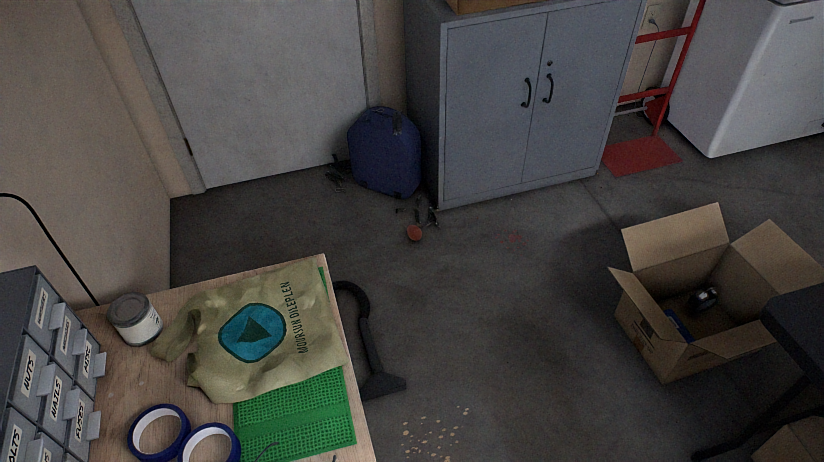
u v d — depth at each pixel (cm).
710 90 254.1
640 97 262.9
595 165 260.0
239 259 236.1
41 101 146.3
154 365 102.8
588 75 220.2
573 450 177.3
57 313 89.5
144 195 221.7
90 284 150.1
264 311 108.6
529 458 176.0
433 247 237.6
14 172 123.6
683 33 242.8
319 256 119.9
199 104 233.9
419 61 223.3
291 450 91.1
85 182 163.5
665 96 267.9
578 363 198.2
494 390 192.1
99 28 201.9
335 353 100.2
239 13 212.3
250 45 222.3
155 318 105.7
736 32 232.9
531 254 233.5
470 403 189.1
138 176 219.5
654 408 186.1
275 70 232.8
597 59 215.8
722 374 193.8
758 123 257.1
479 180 244.8
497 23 192.1
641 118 295.7
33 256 123.3
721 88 247.6
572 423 183.3
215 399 96.6
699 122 265.5
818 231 237.7
